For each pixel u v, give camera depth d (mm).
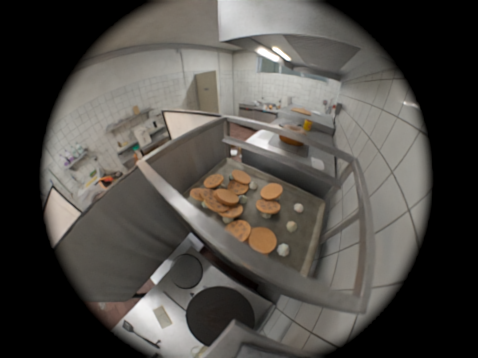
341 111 943
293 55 817
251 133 3963
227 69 3319
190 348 266
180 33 1206
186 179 646
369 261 101
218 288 477
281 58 987
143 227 481
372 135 322
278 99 3437
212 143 706
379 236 163
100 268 269
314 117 1258
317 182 651
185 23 904
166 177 518
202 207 496
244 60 3058
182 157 559
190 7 545
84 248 207
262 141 869
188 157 599
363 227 154
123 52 947
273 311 426
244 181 550
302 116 1222
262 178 611
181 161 564
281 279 116
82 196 1093
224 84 3599
